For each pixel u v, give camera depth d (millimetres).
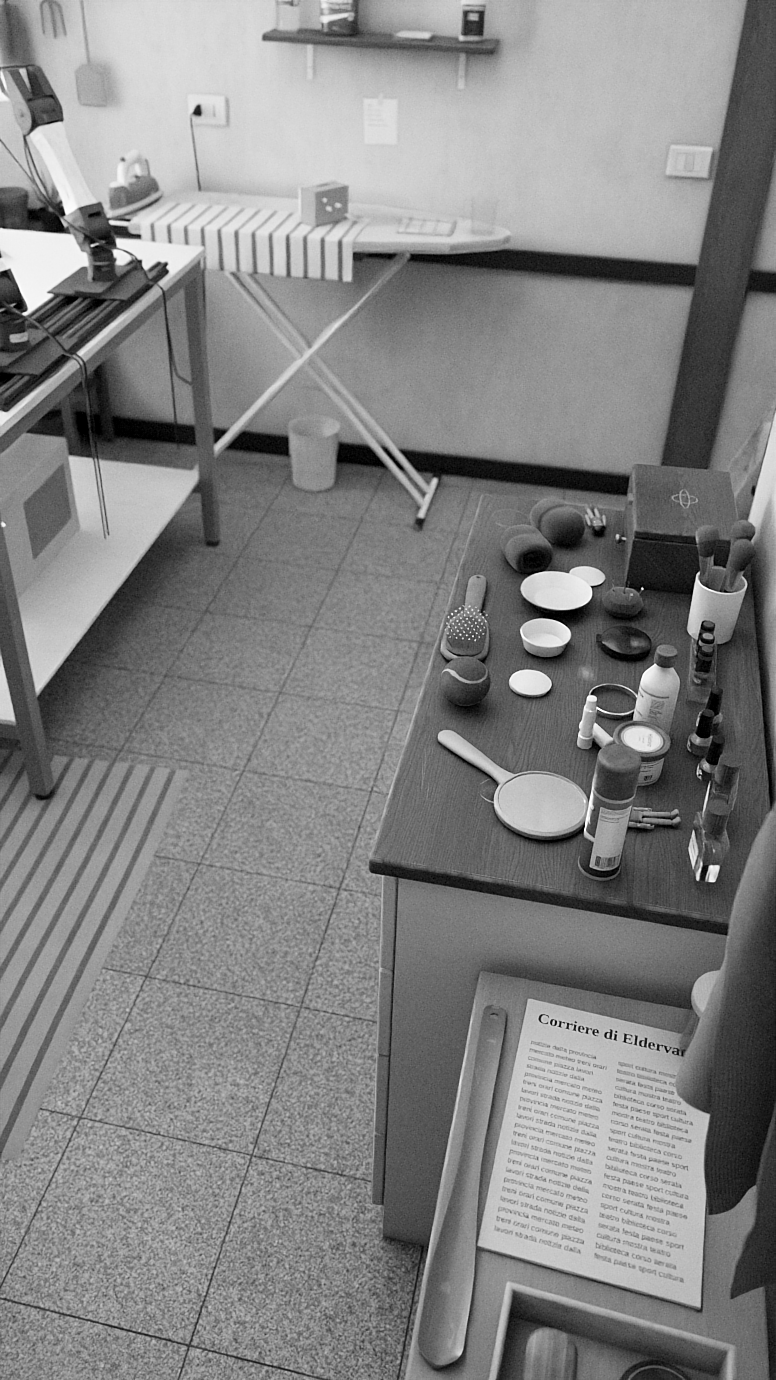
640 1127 1202
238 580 3396
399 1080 1577
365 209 3410
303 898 2407
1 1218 1851
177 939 2314
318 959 2280
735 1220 1129
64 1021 2147
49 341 2390
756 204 3245
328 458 3793
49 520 2970
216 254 3255
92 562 3019
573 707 1549
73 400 3821
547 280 3512
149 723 2858
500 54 3179
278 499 3800
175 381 3988
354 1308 1749
